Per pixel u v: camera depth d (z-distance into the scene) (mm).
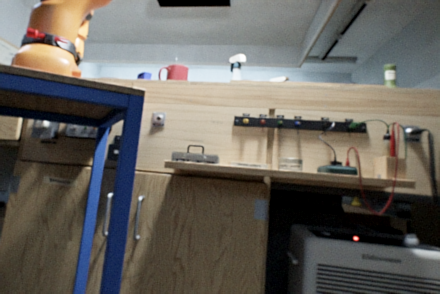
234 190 896
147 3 2688
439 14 2233
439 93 866
